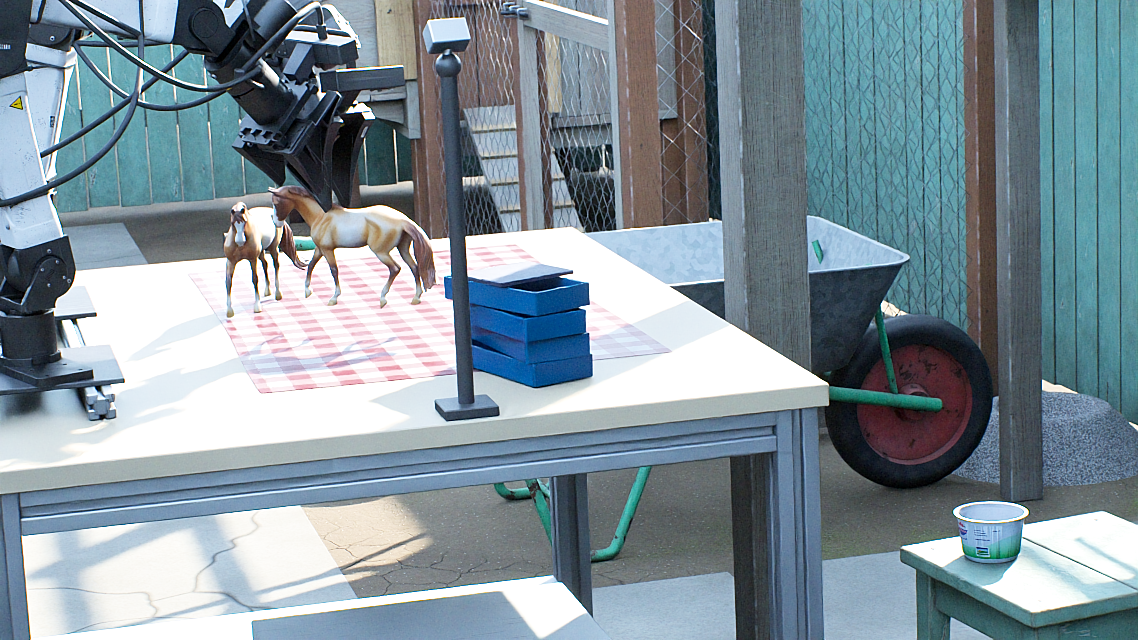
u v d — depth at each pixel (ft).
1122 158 18.341
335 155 10.747
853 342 16.372
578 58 25.657
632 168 18.062
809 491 9.596
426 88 24.826
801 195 11.113
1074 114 19.028
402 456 9.180
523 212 21.274
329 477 9.166
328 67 10.703
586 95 25.727
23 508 8.915
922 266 20.215
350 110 10.600
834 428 17.182
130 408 9.617
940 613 11.234
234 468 9.003
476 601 10.687
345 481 9.175
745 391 9.441
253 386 9.879
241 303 11.472
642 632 14.744
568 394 9.520
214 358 10.398
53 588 16.074
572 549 13.184
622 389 9.559
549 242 12.638
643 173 18.089
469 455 9.242
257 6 10.038
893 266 16.109
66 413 9.585
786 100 11.017
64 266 9.676
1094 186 18.817
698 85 25.520
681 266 17.692
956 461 17.398
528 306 9.577
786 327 11.207
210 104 30.423
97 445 9.091
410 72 25.159
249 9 10.021
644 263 17.638
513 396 9.528
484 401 9.304
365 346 10.478
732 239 11.225
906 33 21.989
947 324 17.256
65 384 9.526
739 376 9.678
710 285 15.802
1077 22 18.831
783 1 10.932
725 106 11.144
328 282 11.865
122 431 9.274
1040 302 16.770
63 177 9.438
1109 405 17.977
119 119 30.188
